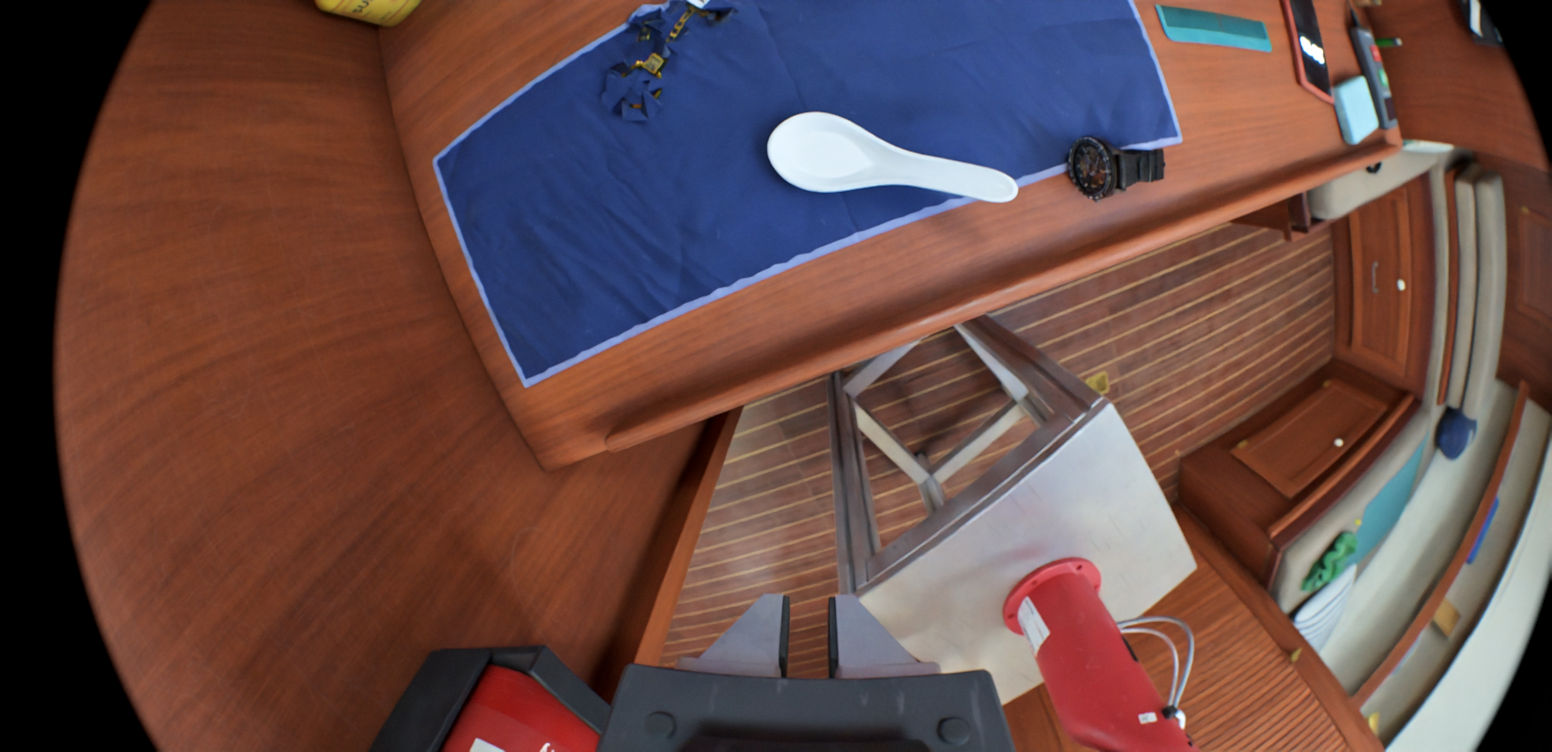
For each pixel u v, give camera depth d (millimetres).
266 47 99
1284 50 217
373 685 130
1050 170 276
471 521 259
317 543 137
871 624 124
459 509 252
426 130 258
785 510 1303
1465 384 422
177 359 67
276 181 139
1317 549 707
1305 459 908
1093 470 415
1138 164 233
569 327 312
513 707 150
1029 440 454
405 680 151
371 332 218
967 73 257
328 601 129
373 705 122
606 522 412
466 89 250
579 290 303
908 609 470
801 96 264
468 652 170
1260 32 215
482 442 297
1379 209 690
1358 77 190
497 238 289
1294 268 1045
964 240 294
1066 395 464
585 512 388
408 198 270
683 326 313
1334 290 1054
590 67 252
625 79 254
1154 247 268
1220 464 1138
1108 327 1128
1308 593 766
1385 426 724
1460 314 414
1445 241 421
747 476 1267
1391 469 650
